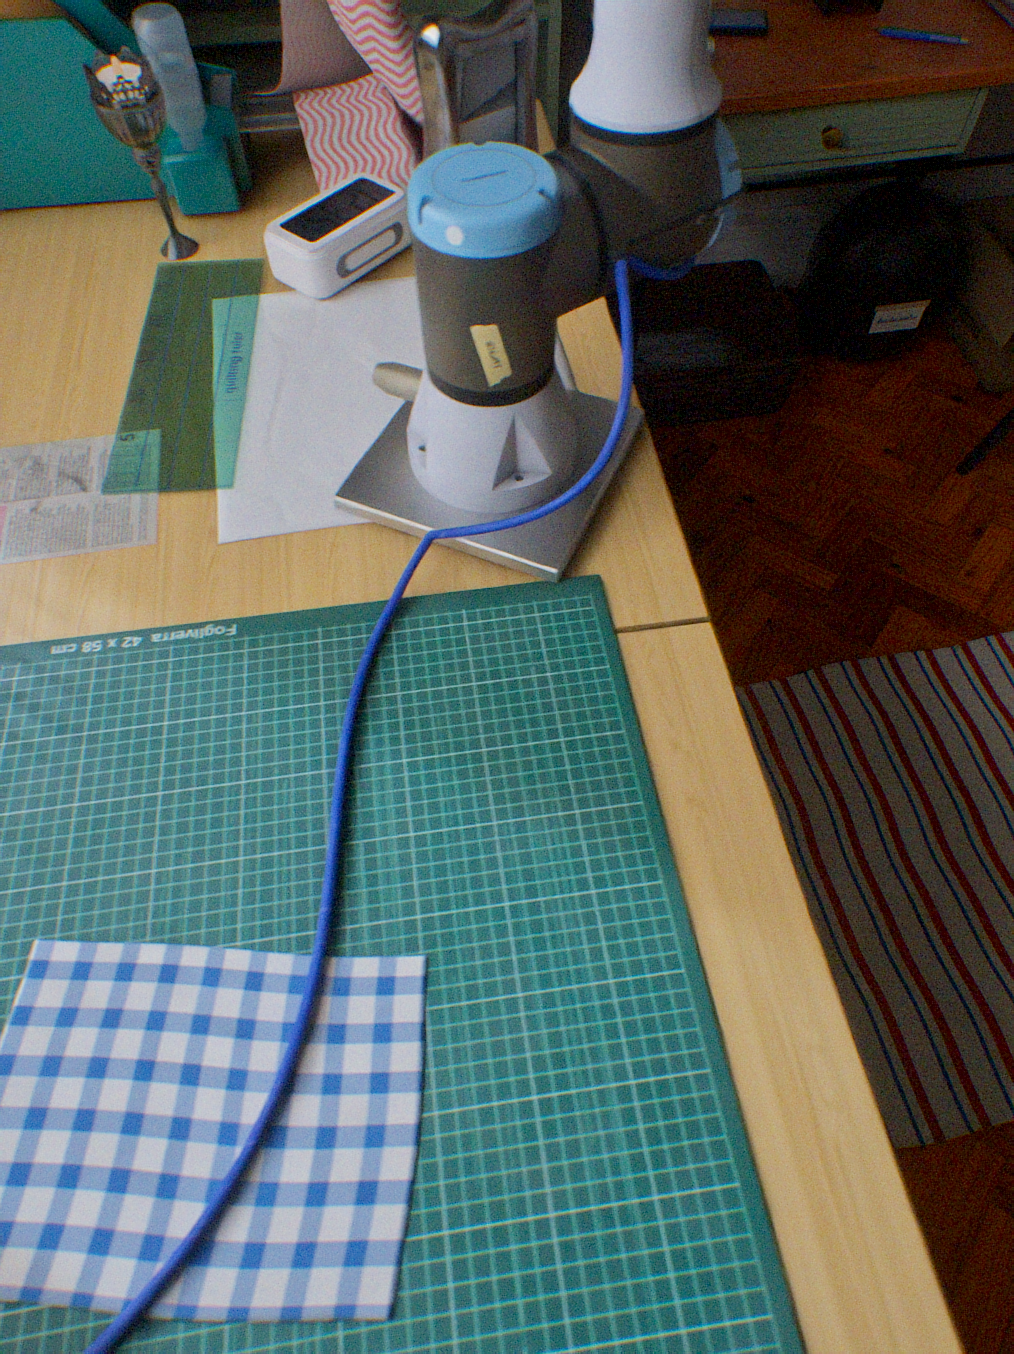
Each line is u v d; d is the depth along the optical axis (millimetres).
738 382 1940
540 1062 461
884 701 1612
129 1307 403
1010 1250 1174
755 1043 467
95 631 621
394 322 803
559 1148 440
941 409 2044
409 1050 464
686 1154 437
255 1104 453
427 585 638
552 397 617
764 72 1353
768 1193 431
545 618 617
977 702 1612
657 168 537
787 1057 463
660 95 513
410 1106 450
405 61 862
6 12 793
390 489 667
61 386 762
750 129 1376
